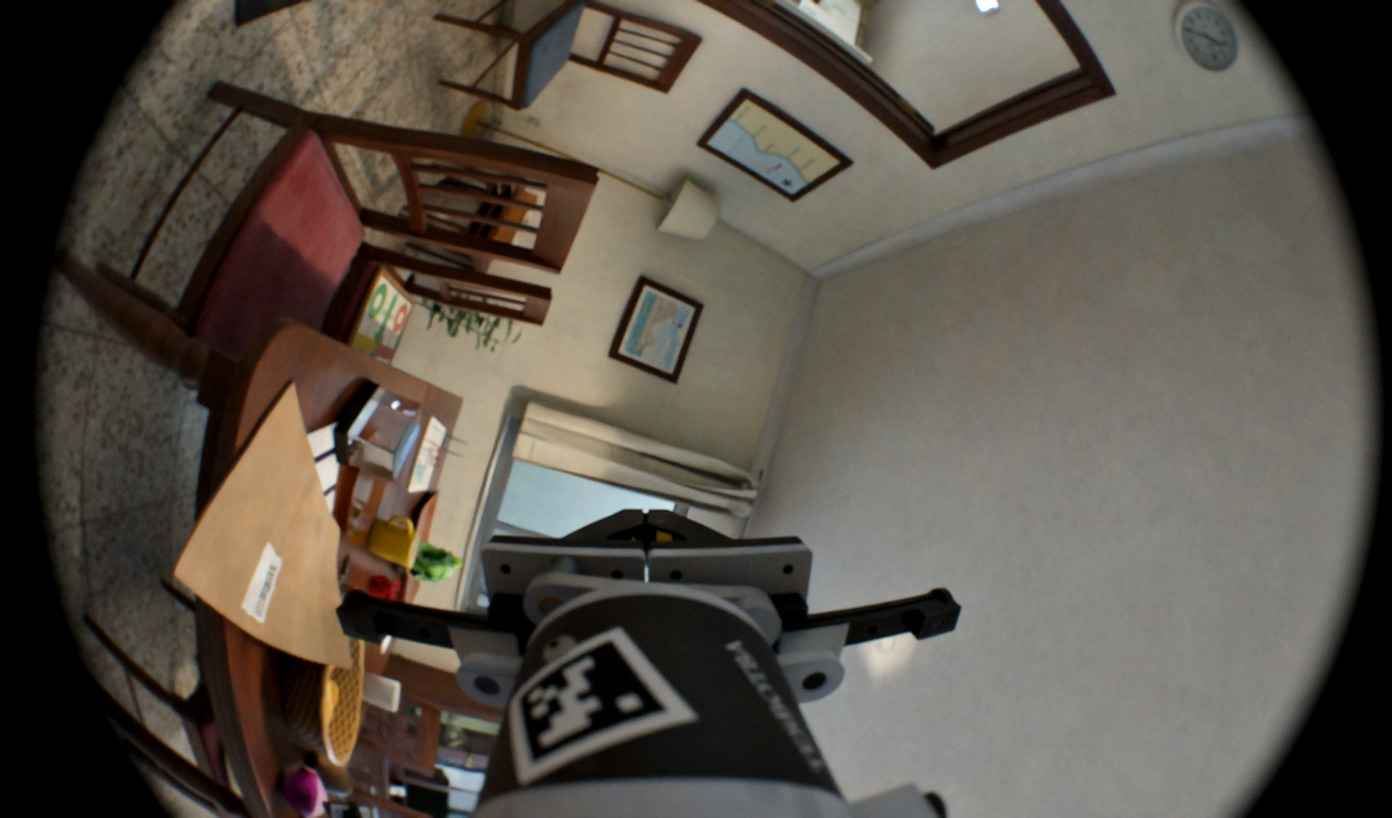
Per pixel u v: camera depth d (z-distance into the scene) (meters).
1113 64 0.570
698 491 2.301
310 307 0.557
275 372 0.220
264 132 0.433
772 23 1.111
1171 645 0.501
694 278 2.544
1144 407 0.832
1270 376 0.384
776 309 2.801
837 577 1.826
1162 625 0.558
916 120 1.422
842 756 1.307
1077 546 0.929
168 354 0.166
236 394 0.178
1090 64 0.635
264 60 0.279
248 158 0.427
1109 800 0.381
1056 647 0.846
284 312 0.469
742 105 1.590
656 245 2.440
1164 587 0.603
